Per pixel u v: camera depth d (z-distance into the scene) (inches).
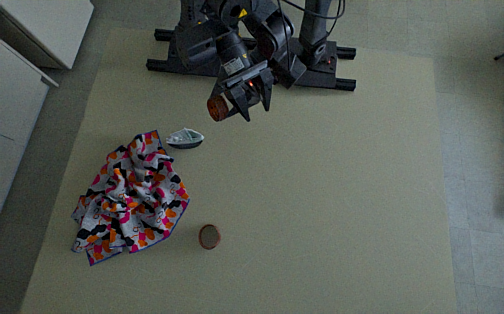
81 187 33.12
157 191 31.78
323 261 30.86
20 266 60.33
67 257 30.79
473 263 61.21
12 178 65.75
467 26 80.36
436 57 77.12
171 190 32.59
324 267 30.68
